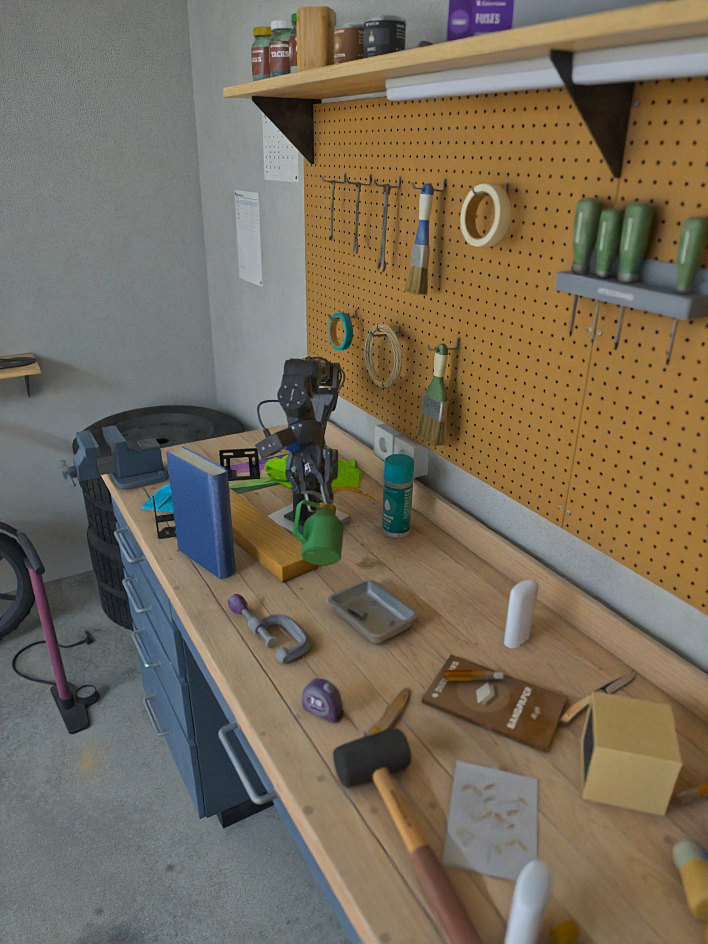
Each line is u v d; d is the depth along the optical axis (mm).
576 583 1273
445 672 1085
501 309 1258
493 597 1316
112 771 2004
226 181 2345
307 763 952
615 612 1203
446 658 1156
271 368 2349
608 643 1171
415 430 1599
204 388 2913
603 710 915
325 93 1521
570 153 1046
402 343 1568
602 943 732
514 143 1141
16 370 2295
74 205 2386
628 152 959
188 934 1581
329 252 1774
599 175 1009
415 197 1409
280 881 1705
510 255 1207
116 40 2254
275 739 991
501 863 815
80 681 2345
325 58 1318
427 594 1323
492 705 1039
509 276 1221
